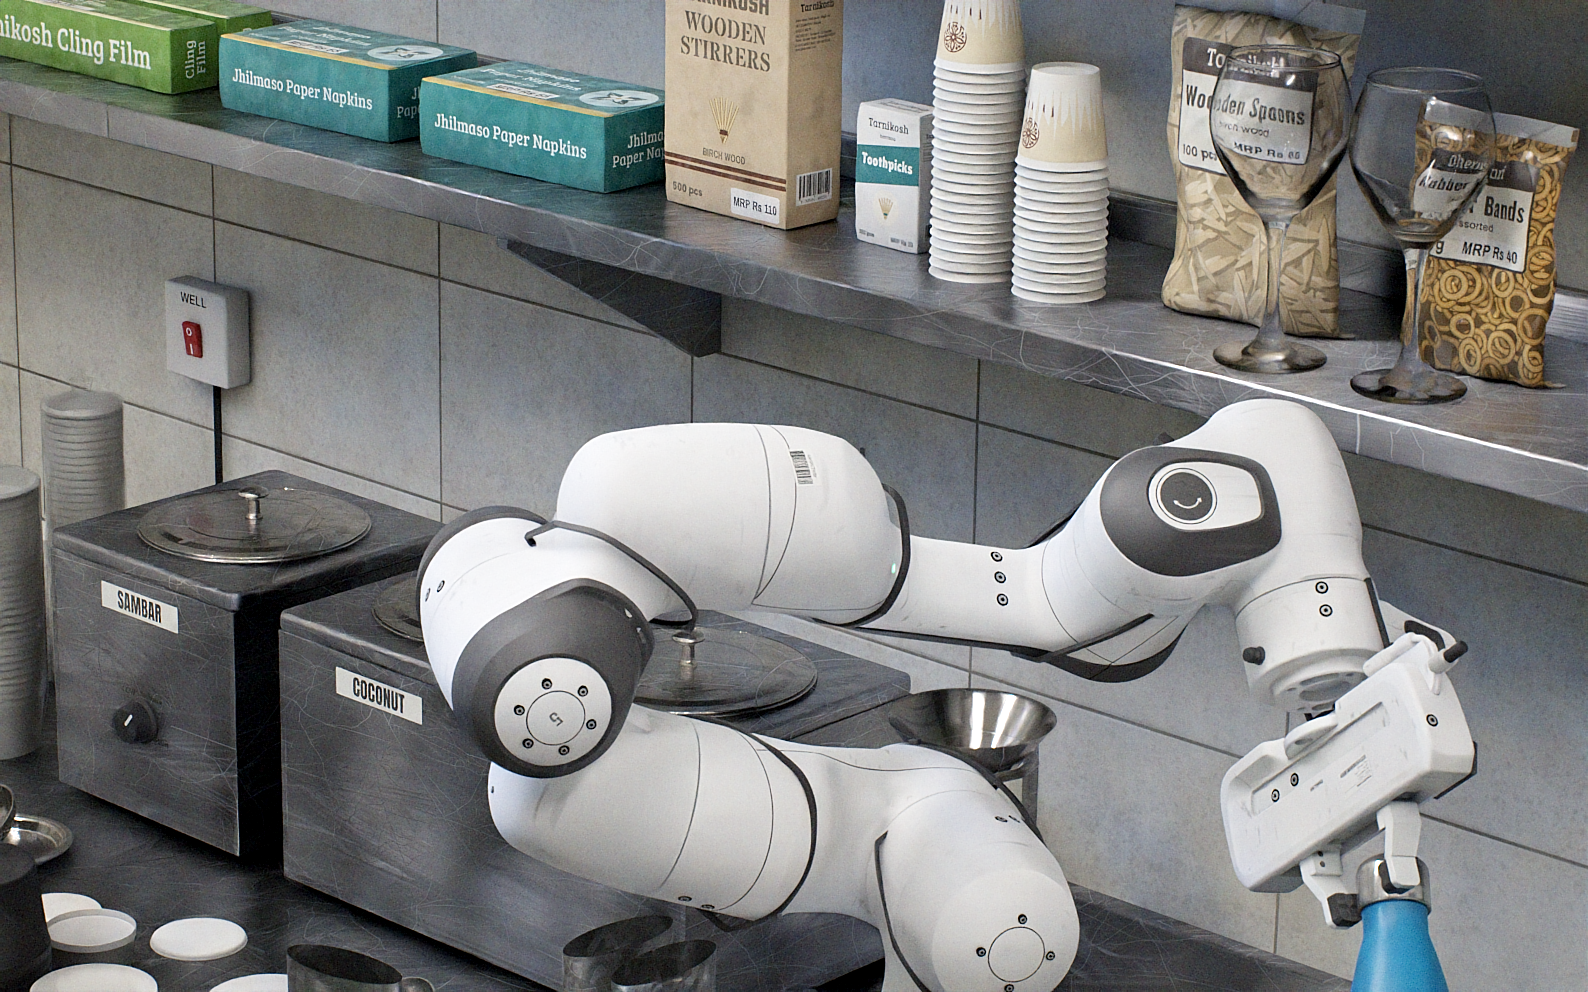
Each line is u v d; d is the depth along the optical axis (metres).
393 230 3.585
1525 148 2.612
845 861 2.572
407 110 3.286
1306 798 2.485
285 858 3.394
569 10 3.380
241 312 3.730
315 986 2.888
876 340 3.217
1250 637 2.506
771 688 3.155
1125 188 3.016
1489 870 2.910
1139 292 2.863
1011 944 2.461
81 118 3.440
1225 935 3.091
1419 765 2.394
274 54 3.344
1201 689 3.060
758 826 2.482
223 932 3.304
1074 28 3.019
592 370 3.446
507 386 3.523
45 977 3.103
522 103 3.158
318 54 3.314
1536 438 2.538
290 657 3.336
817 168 3.027
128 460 3.914
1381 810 2.432
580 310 3.442
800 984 3.187
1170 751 3.092
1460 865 2.926
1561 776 2.851
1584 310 2.745
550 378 3.483
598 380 3.443
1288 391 2.632
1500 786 2.889
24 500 3.620
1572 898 2.865
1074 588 2.538
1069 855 3.184
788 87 2.990
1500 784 2.888
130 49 3.468
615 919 3.126
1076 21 3.016
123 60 3.477
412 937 3.314
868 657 3.291
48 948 3.139
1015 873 2.470
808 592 2.436
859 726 3.175
